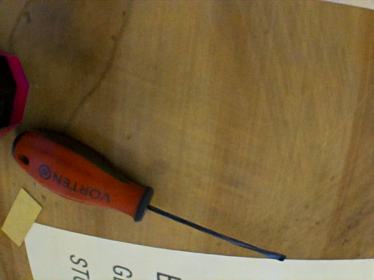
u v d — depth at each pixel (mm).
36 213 153
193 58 124
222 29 120
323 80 119
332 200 131
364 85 116
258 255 142
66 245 156
